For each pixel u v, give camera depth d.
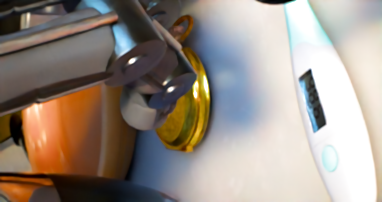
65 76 0.130
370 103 0.281
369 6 0.279
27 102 0.127
